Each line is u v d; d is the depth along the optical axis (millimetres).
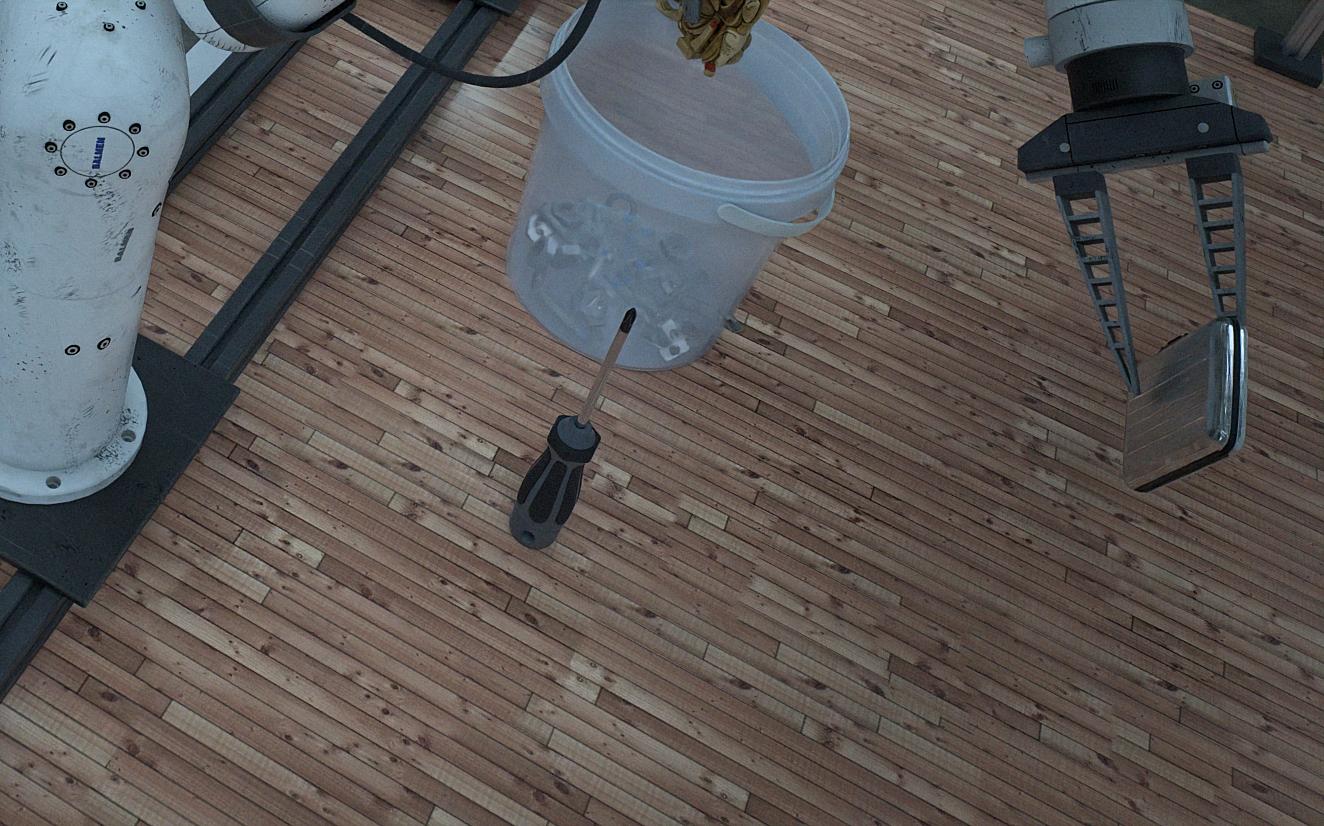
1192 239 1373
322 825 852
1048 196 1384
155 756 865
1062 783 949
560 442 956
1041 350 1234
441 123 1316
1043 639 1027
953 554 1067
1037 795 941
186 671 906
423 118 1300
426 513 1017
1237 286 919
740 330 1139
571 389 1119
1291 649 1055
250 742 881
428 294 1165
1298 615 1078
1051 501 1117
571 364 1137
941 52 1527
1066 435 1169
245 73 1273
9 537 911
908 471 1116
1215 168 935
